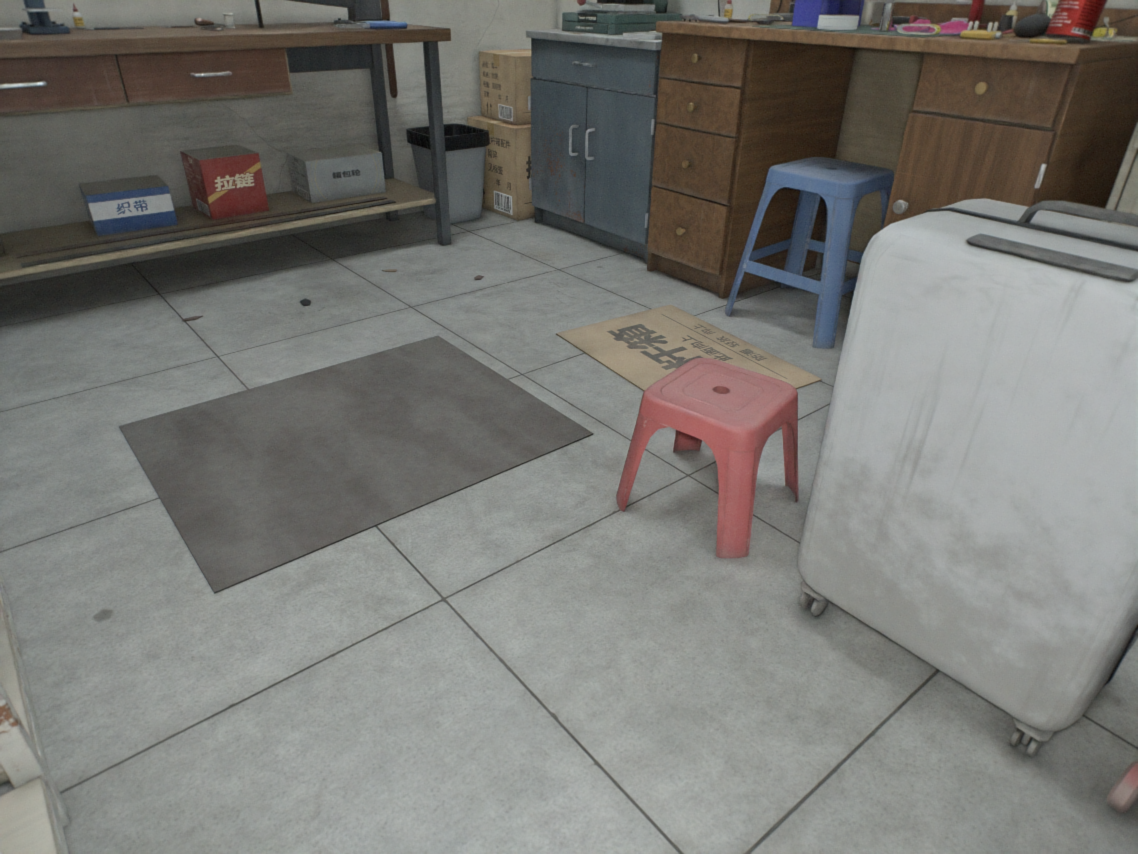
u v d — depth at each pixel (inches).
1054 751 40.75
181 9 100.03
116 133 101.01
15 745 33.33
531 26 133.15
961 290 34.45
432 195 115.43
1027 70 63.25
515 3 129.50
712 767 39.71
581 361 81.80
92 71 79.74
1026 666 37.85
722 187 91.81
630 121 102.96
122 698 43.10
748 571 52.94
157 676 44.48
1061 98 62.21
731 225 93.43
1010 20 76.27
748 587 51.54
